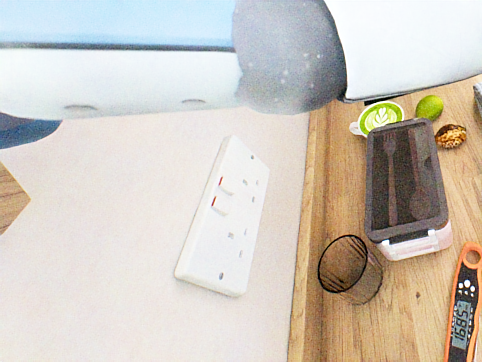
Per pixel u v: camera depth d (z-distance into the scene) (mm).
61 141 178
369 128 577
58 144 176
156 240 220
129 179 213
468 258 435
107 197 195
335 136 644
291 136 507
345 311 404
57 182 171
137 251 205
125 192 207
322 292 421
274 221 384
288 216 423
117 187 203
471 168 547
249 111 396
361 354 369
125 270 194
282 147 462
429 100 617
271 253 358
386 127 506
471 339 354
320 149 578
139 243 207
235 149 326
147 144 234
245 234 307
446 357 345
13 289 143
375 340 377
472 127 619
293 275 393
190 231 248
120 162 210
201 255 244
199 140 291
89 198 185
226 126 339
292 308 365
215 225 267
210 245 256
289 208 432
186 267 228
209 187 280
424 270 430
